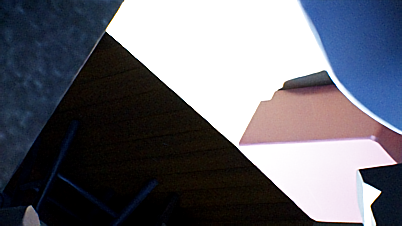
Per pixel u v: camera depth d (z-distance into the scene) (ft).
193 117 7.825
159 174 9.233
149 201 10.002
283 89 1.754
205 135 8.005
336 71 0.743
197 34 1.735
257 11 1.581
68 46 0.714
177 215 9.958
